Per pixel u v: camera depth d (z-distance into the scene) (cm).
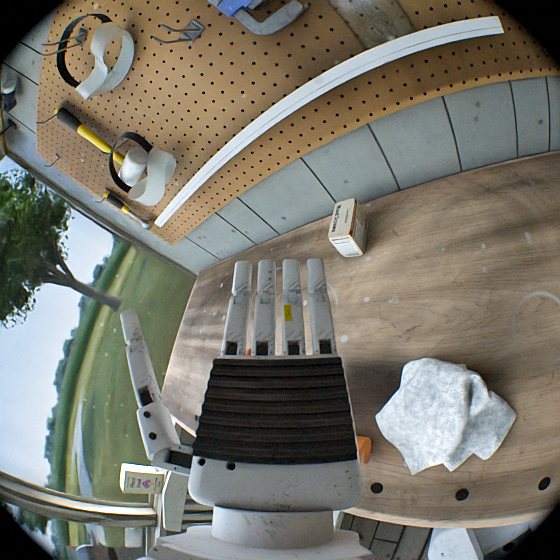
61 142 32.4
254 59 21.6
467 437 15.1
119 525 34.9
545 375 11.5
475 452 13.5
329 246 47.7
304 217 55.6
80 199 60.7
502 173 24.1
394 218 38.9
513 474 8.4
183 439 72.0
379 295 34.5
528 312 16.3
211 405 9.3
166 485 53.2
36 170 43.9
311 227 55.1
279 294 51.1
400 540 43.9
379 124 29.8
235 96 27.8
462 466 14.1
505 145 21.6
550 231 15.5
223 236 68.9
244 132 25.7
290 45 19.1
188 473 7.3
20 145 29.7
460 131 24.6
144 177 46.0
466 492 11.5
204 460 7.5
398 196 40.4
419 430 18.4
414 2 7.9
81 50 13.0
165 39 17.0
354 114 27.7
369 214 43.9
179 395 60.0
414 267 32.1
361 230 39.7
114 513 37.0
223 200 51.4
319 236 51.4
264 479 6.7
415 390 21.3
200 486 6.2
